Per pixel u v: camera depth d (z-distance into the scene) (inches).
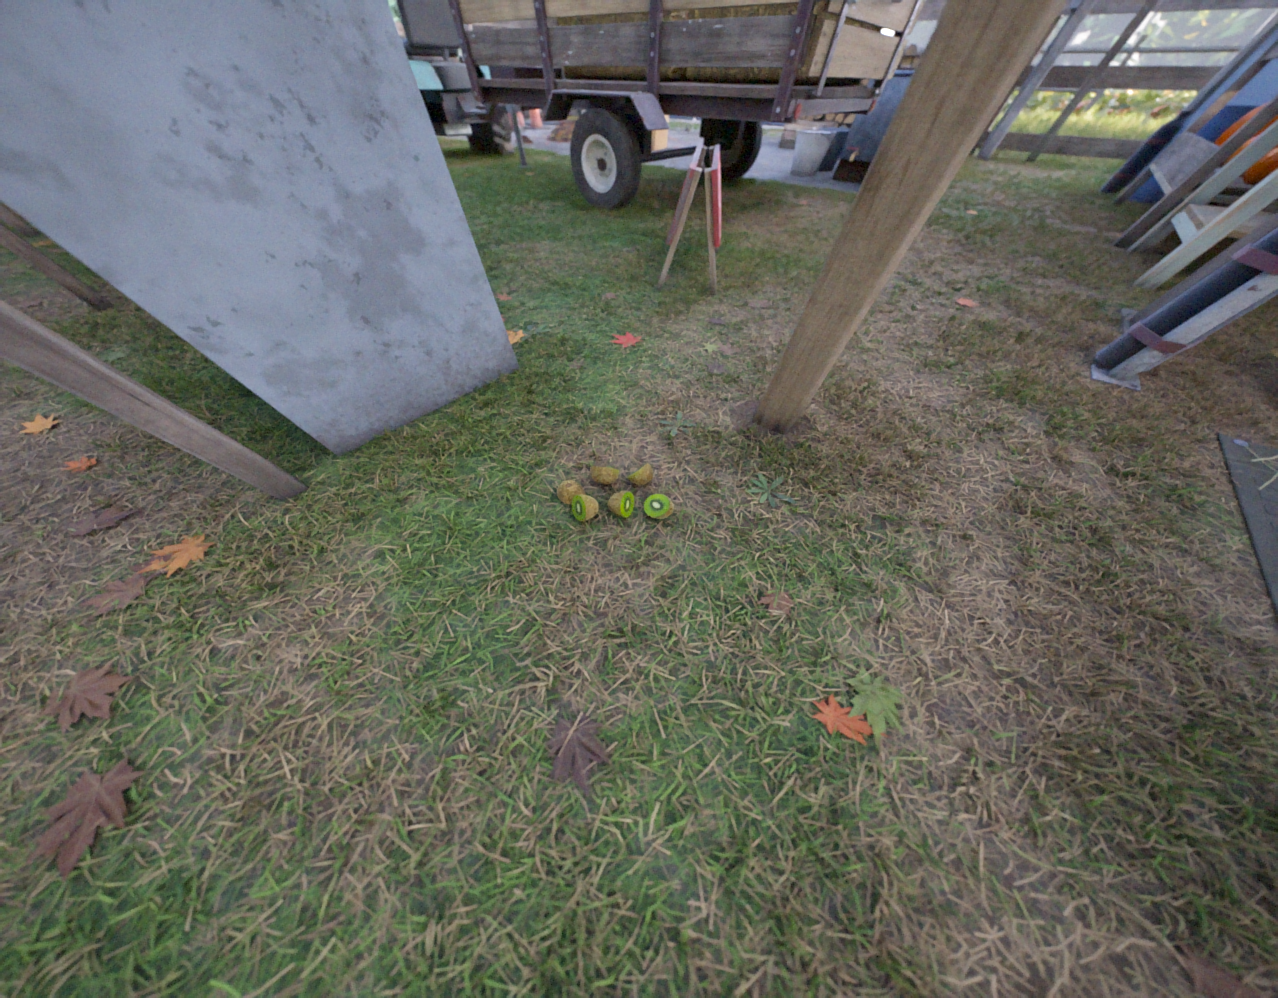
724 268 53.67
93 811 13.51
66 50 11.61
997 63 11.40
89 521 22.12
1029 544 21.69
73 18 11.41
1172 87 111.91
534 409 30.23
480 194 81.28
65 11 11.27
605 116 61.43
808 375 23.28
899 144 13.83
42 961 11.19
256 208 16.50
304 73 15.29
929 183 14.11
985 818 13.79
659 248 58.62
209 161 14.83
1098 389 32.43
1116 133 158.54
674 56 54.76
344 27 15.35
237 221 16.31
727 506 23.56
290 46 14.64
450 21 93.74
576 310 43.10
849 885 12.49
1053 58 113.07
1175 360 36.49
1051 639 18.07
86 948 11.34
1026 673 17.07
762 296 46.69
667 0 50.85
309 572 20.13
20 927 11.64
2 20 10.72
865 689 16.60
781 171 112.13
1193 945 11.74
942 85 12.29
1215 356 37.29
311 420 23.52
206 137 14.45
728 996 10.88
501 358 32.11
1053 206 83.90
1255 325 42.97
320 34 15.01
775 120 52.82
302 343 20.75
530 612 18.57
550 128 192.90
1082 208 81.62
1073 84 120.88
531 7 60.76
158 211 14.63
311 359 21.53
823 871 12.78
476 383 31.69
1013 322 42.69
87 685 16.28
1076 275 54.04
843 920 12.08
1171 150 73.82
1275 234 26.22
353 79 16.38
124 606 18.52
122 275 14.90
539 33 62.11
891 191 14.89
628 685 16.58
